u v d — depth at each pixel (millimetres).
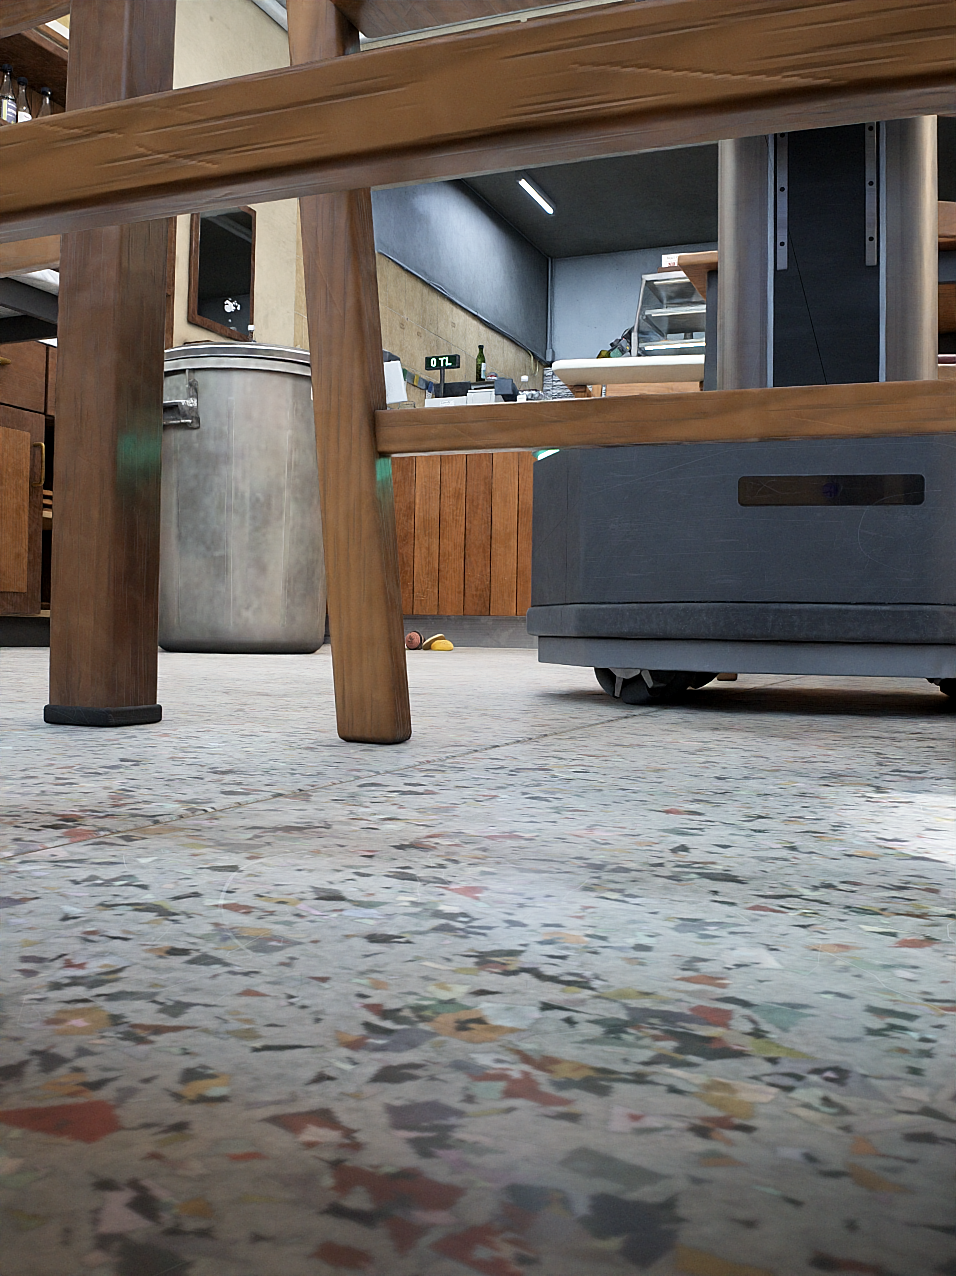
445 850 331
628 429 595
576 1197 126
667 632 955
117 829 356
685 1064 167
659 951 228
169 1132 141
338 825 370
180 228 4523
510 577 4945
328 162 245
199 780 474
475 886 285
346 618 645
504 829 369
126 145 264
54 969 207
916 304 1208
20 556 3146
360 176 250
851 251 1224
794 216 1240
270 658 2481
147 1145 137
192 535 2826
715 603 926
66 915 246
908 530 880
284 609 2870
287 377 2841
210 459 2807
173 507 2852
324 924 245
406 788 461
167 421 2803
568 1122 146
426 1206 124
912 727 825
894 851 339
